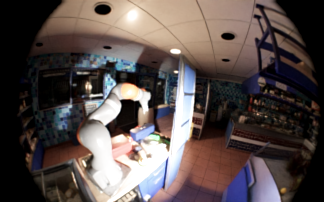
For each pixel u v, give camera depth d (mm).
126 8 504
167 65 3367
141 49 1853
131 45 1588
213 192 979
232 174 1287
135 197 714
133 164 658
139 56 2370
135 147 896
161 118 4577
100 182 341
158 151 884
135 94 677
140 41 1438
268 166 375
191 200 889
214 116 4460
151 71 3915
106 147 376
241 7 257
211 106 4831
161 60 2754
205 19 676
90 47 1239
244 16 355
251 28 469
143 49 1858
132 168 612
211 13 538
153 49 1862
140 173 578
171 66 3481
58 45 503
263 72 531
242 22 463
